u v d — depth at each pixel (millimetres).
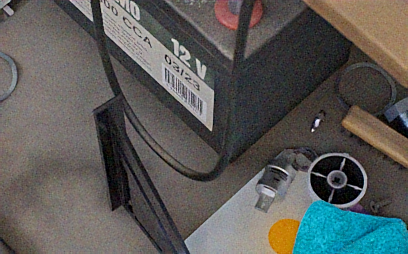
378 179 1157
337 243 1103
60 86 1199
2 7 1241
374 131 1147
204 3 1012
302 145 1173
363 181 1133
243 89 1039
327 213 1105
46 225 1131
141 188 1043
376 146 1147
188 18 1005
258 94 1078
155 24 1067
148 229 1101
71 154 1165
